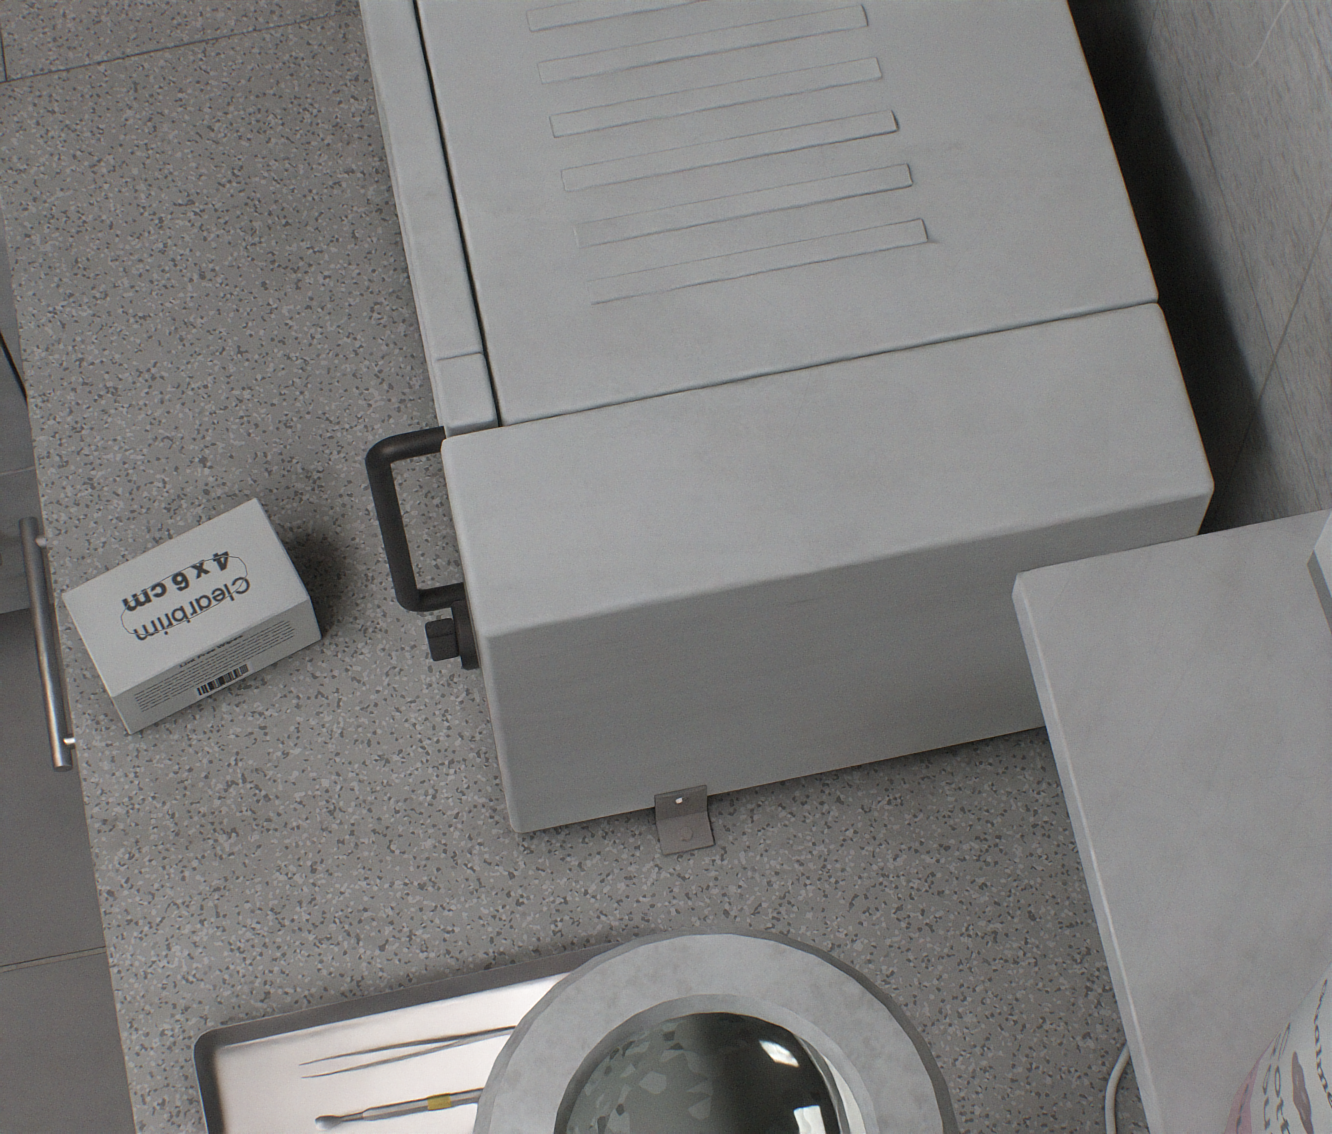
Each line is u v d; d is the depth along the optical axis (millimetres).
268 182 1815
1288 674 1081
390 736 1688
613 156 1466
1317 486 1407
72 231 1804
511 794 1587
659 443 1411
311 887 1657
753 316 1435
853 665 1514
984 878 1656
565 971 1634
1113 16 1606
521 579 1387
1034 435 1412
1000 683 1586
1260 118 1378
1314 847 1057
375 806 1673
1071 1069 1617
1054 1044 1622
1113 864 1056
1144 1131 1604
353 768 1681
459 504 1401
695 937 1275
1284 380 1428
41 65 1847
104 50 1850
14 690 2657
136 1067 1620
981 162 1464
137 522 1735
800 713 1563
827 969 1270
